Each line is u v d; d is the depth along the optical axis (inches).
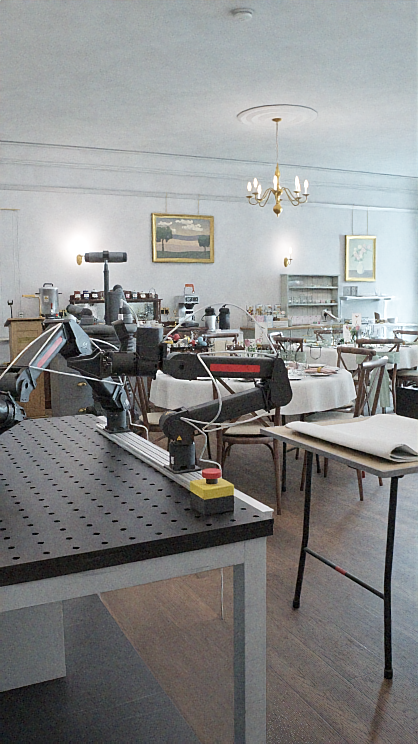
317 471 186.08
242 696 50.52
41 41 182.09
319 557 98.50
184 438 58.71
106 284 236.41
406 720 75.37
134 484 58.60
